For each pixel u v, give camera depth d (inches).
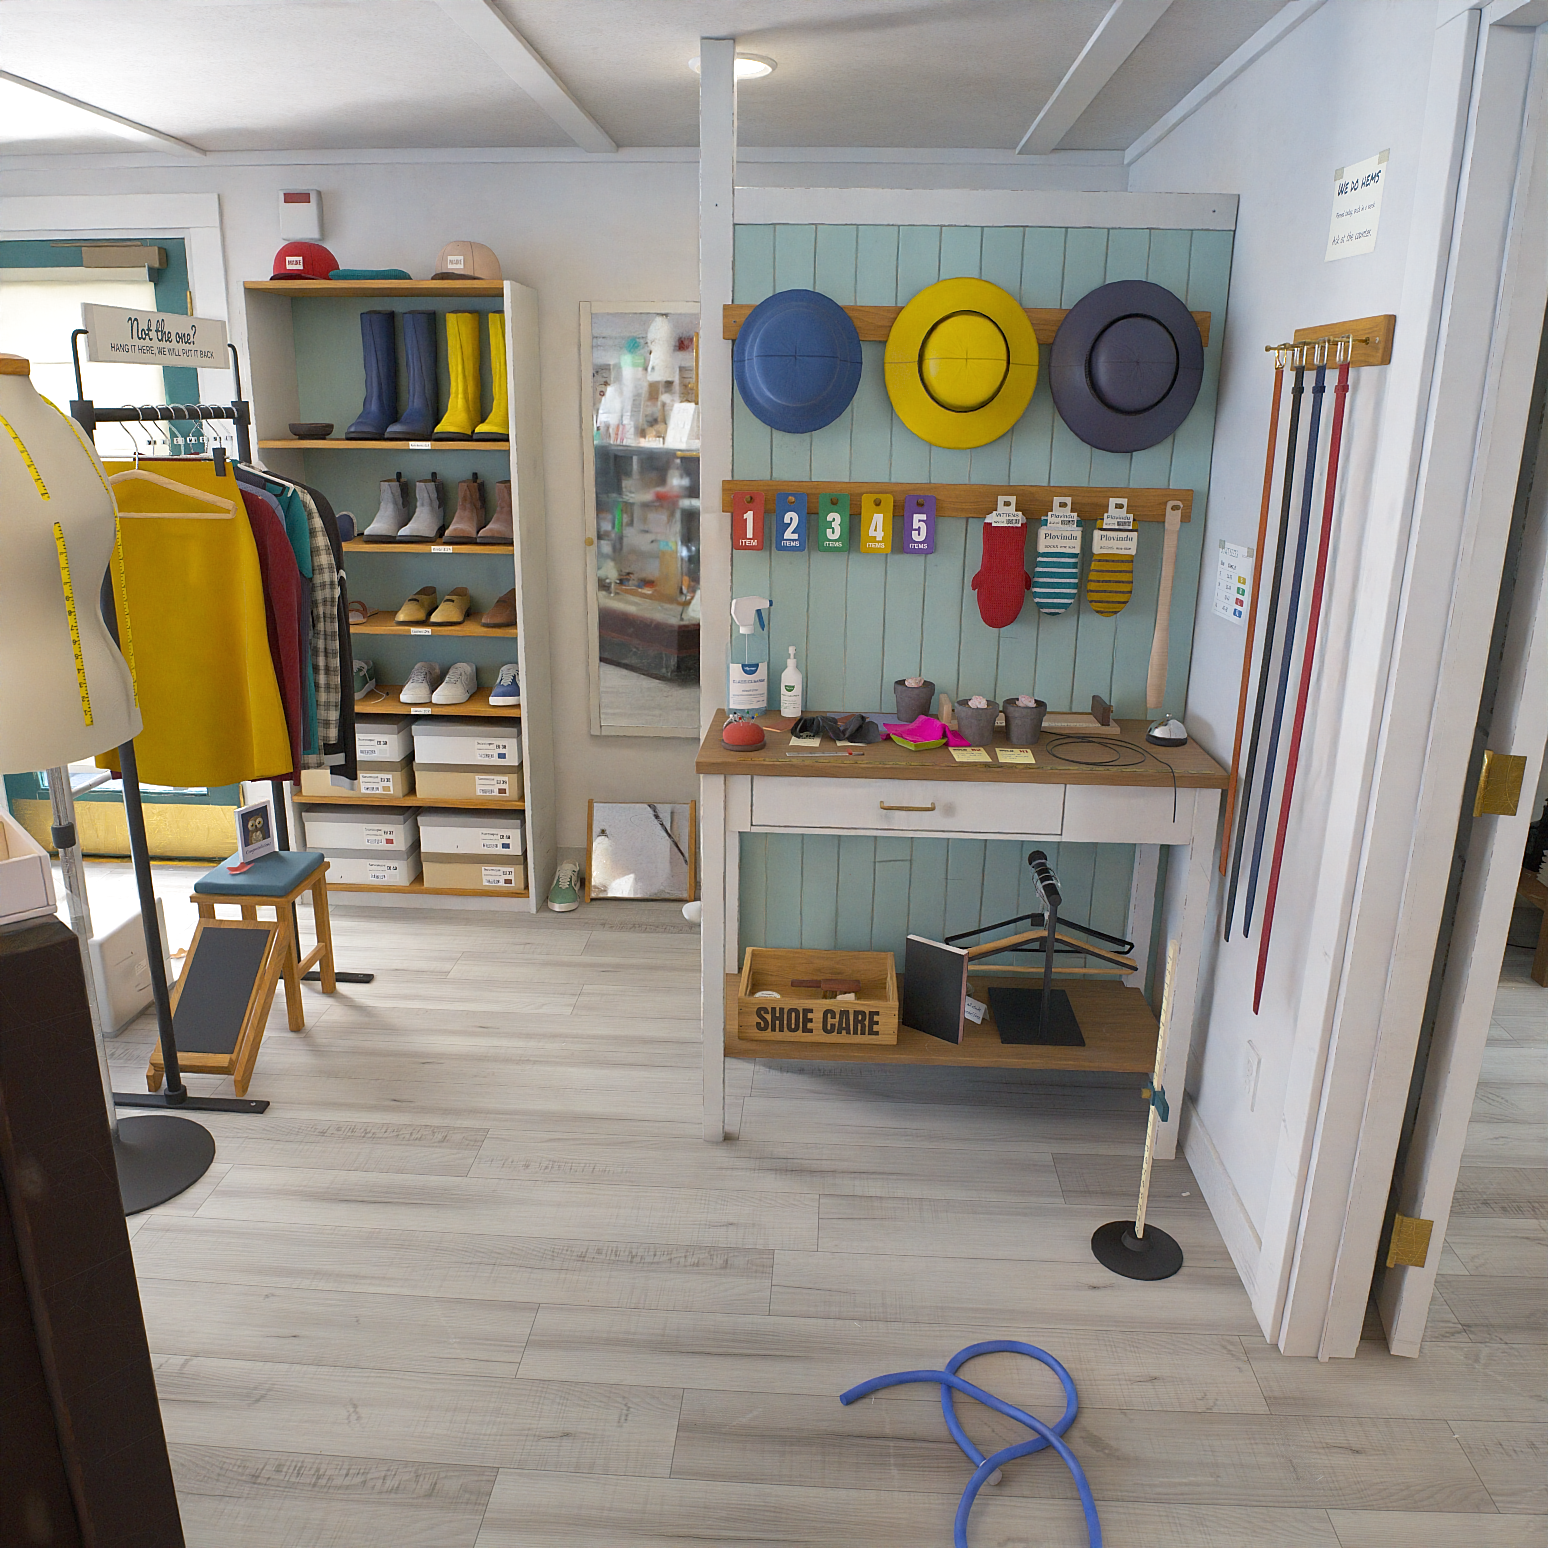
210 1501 69.09
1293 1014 82.06
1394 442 67.58
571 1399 77.21
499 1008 127.77
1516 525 71.82
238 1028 112.05
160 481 99.48
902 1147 104.63
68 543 82.56
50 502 80.94
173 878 160.95
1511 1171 101.58
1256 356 92.91
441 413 147.02
